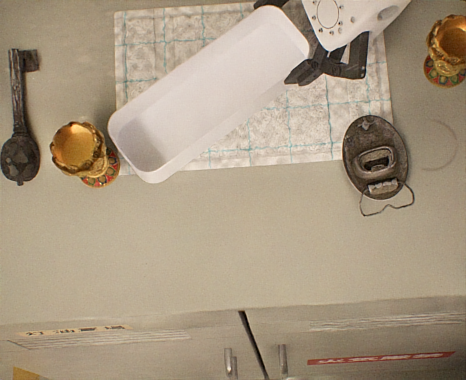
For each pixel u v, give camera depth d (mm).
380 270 949
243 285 954
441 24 936
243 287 954
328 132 986
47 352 1204
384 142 975
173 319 1001
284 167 984
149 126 995
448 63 932
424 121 987
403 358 1516
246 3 1031
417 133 984
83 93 1021
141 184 990
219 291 954
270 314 1004
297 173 982
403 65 1005
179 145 988
